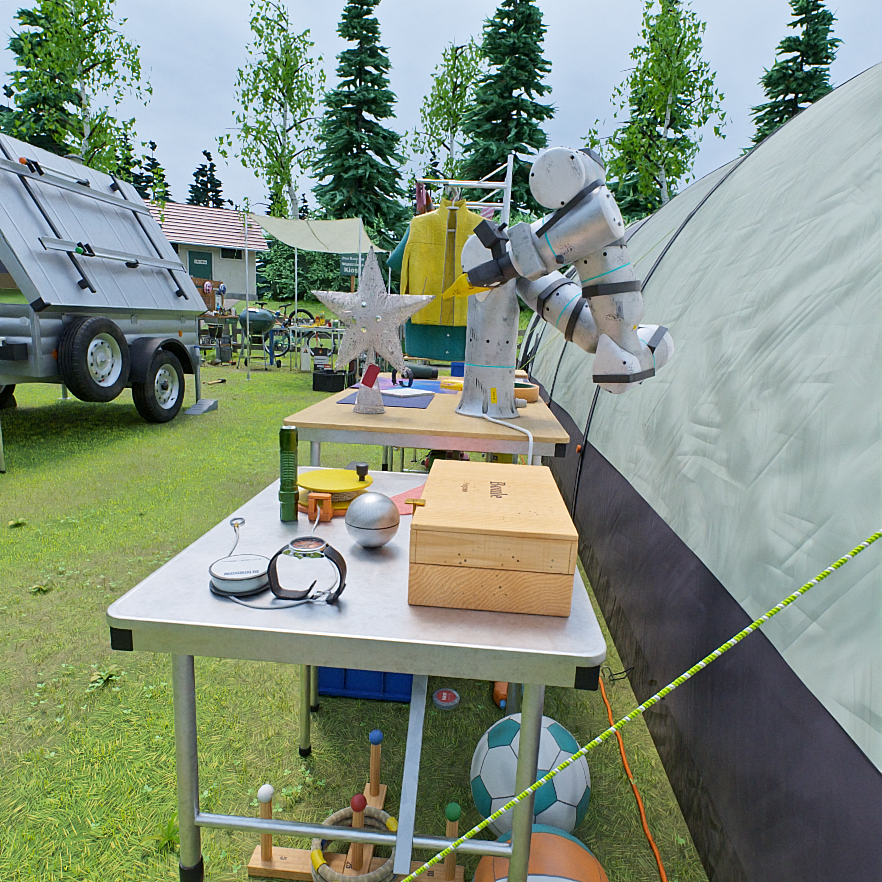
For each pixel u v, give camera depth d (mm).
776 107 19770
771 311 1273
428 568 618
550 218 1071
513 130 19638
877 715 677
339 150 19854
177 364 4841
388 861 940
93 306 3914
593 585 2101
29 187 3781
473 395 1397
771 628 933
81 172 4619
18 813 1072
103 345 3976
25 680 1447
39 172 3866
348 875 966
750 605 1014
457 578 618
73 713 1339
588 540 2259
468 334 1397
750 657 976
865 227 1072
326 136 18752
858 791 682
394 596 646
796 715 822
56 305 3590
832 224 1195
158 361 4555
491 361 1370
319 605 618
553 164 1021
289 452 840
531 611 620
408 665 575
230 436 4356
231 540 780
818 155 1517
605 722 1401
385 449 2395
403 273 2657
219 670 1526
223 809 1103
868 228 1060
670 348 1264
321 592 640
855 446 845
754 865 872
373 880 911
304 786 1166
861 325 923
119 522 2526
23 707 1351
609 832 1096
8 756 1204
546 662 551
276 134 24484
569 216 1044
